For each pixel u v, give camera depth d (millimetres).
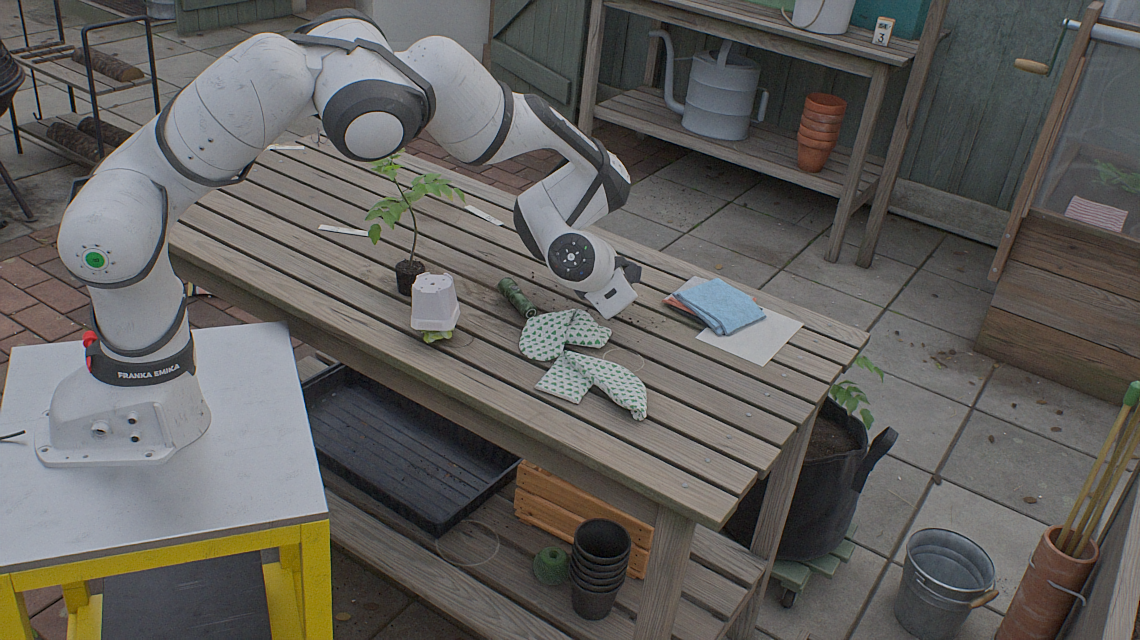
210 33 5290
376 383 2295
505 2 4778
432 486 2062
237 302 1742
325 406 2252
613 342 1625
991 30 3707
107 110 4257
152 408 1299
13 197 3482
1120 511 1953
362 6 5406
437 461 2132
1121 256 2925
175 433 1333
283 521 1261
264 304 1699
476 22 5201
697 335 1666
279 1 5596
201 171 1150
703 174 4353
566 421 1425
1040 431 2936
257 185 1989
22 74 3234
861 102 4085
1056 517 2603
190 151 1134
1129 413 3079
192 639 1604
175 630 1616
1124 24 2676
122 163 1199
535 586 1863
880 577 2353
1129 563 1665
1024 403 3055
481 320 1633
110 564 1203
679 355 1607
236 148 1144
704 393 1522
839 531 2185
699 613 1850
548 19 4510
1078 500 1866
